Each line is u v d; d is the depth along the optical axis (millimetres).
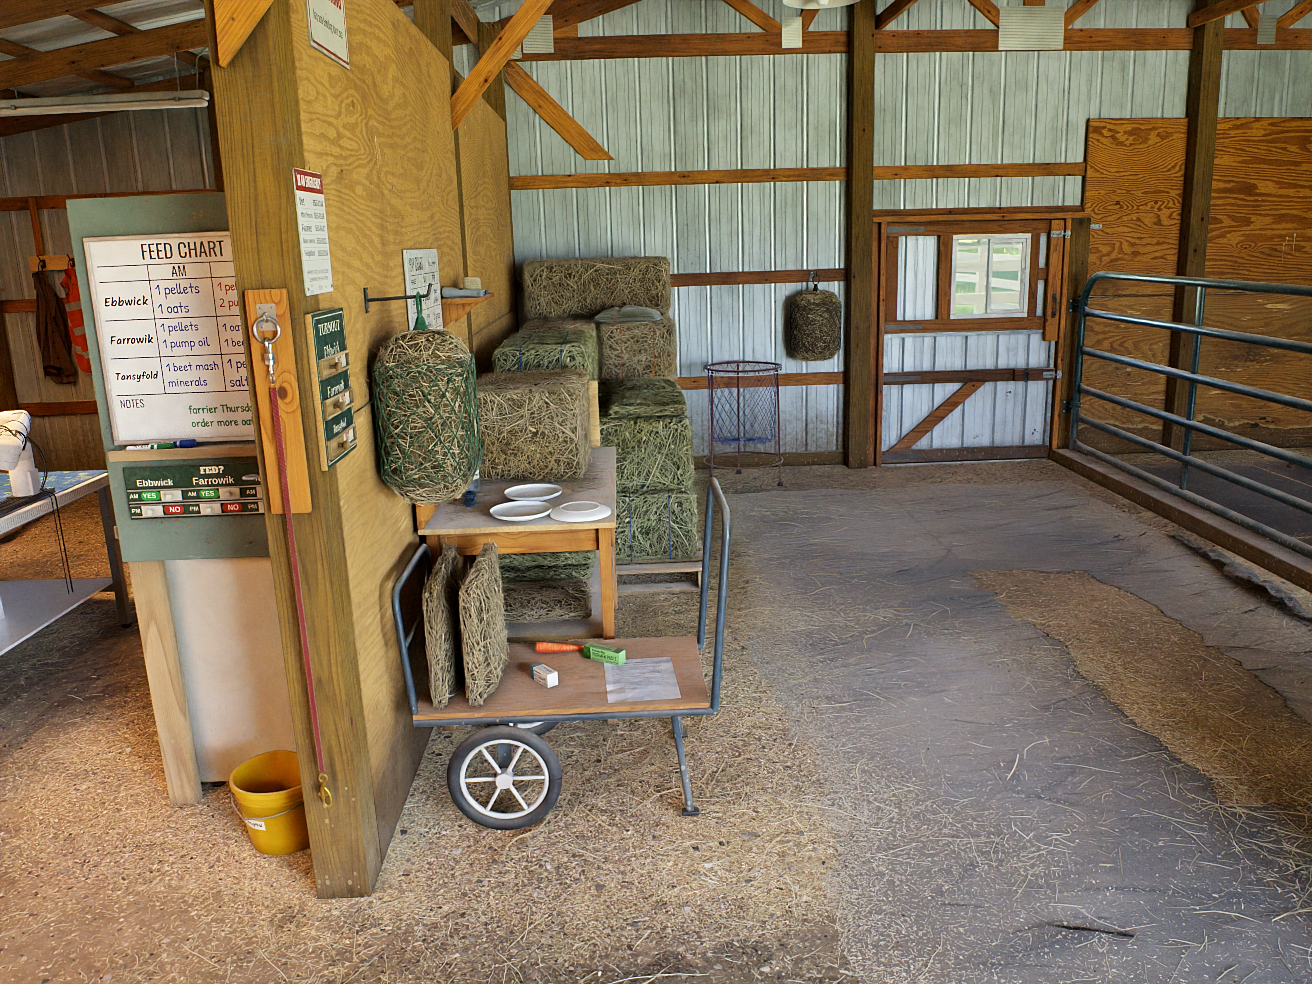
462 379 2739
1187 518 5486
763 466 6613
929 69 6732
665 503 4775
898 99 6771
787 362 7184
